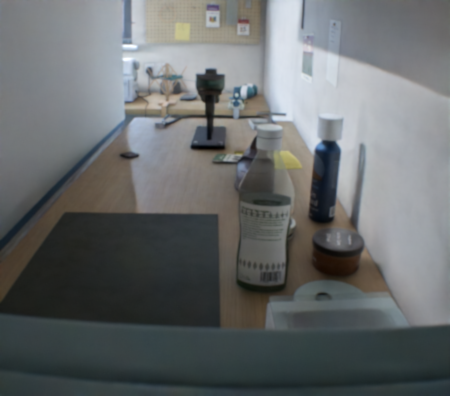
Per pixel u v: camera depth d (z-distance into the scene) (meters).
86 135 1.446
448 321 0.447
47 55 1.079
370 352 0.077
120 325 0.084
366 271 0.679
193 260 0.699
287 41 1.875
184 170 1.120
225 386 0.073
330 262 0.658
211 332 0.083
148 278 0.646
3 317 0.083
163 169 1.124
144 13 3.028
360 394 0.067
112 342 0.079
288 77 1.842
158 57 3.141
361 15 0.789
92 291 0.607
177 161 1.188
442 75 0.476
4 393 0.064
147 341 0.079
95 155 1.626
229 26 3.041
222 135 1.412
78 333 0.080
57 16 1.121
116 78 1.806
